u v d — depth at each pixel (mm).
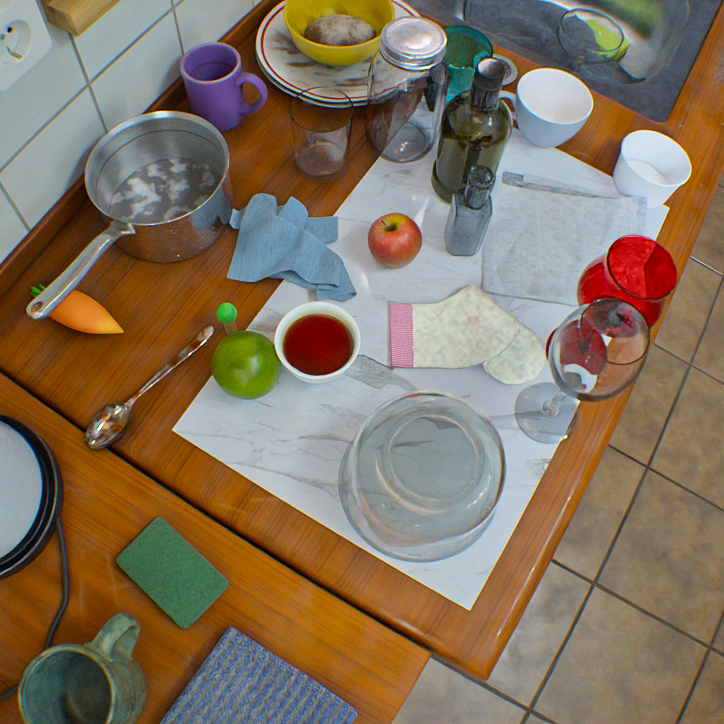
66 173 792
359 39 910
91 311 743
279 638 656
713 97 976
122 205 842
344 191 868
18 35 578
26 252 789
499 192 861
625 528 1629
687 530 1631
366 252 830
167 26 808
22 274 804
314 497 712
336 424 744
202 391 752
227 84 824
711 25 1051
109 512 697
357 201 859
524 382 769
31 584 662
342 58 884
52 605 655
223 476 719
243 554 688
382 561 691
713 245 1976
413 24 748
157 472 719
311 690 623
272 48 936
